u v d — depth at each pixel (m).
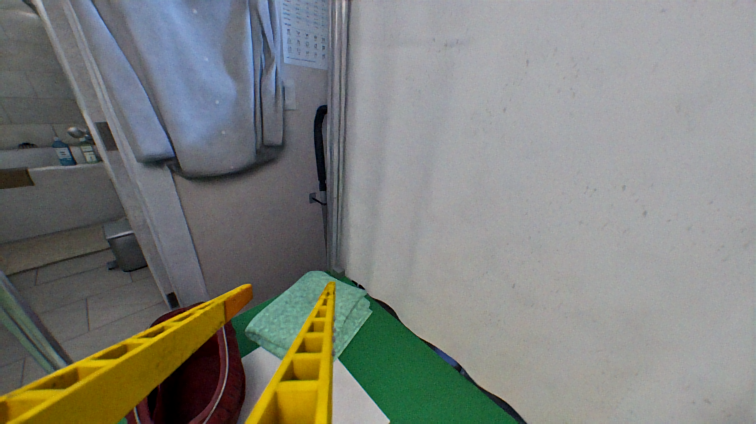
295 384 0.068
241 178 1.018
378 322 0.643
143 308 1.423
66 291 1.474
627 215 0.300
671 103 0.253
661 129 0.263
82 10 0.557
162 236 0.885
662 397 0.320
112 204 2.122
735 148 0.231
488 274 0.452
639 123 0.269
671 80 0.248
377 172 0.568
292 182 1.201
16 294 0.320
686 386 0.299
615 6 0.260
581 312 0.362
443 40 0.390
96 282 1.553
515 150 0.365
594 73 0.284
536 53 0.317
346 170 0.654
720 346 0.272
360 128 0.565
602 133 0.289
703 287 0.271
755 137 0.222
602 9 0.267
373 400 0.483
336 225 0.718
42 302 1.394
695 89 0.241
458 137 0.409
